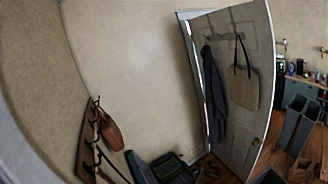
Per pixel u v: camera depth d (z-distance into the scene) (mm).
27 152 111
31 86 213
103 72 992
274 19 1587
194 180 1102
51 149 211
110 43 956
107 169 528
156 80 1231
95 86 988
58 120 316
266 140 1605
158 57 1181
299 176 612
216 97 1120
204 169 1699
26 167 90
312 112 809
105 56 966
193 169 1724
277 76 1798
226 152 1479
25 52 197
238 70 836
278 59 1800
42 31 328
